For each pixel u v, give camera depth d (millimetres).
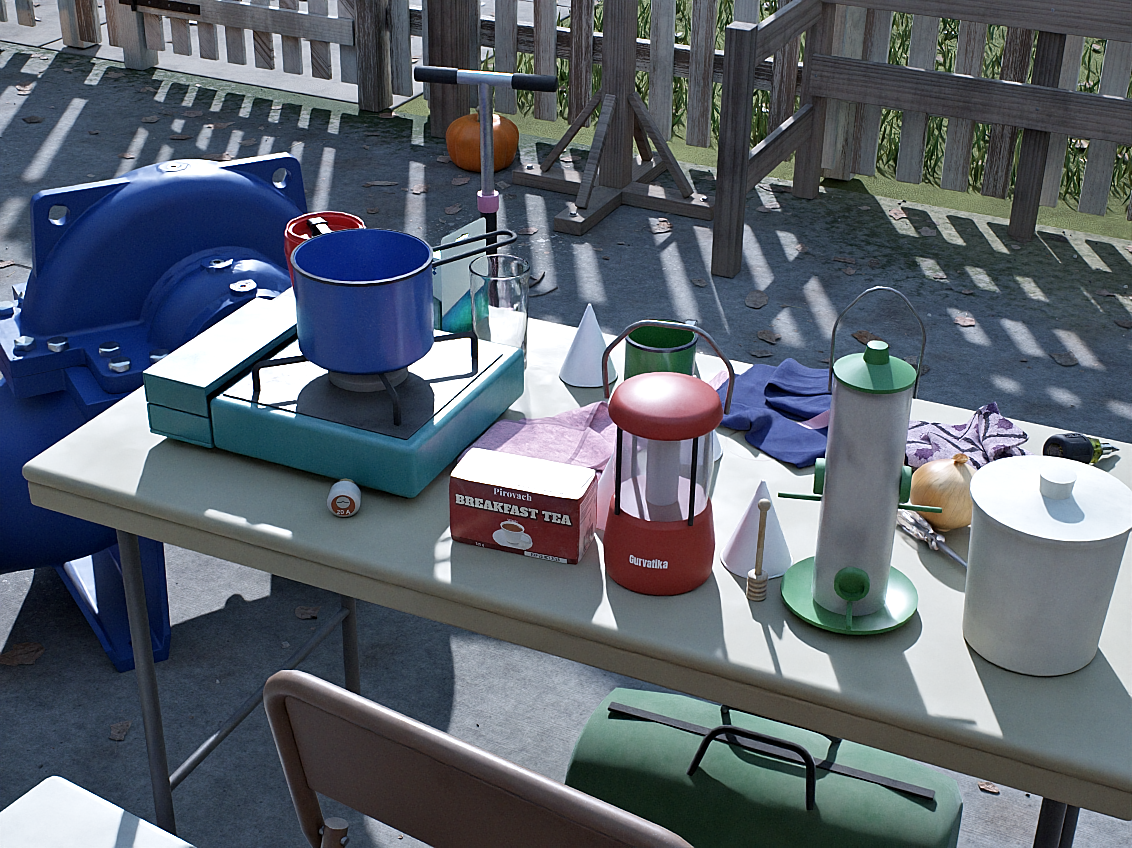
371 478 1740
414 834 1385
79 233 2502
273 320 1936
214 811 2374
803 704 1502
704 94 4696
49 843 1845
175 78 5453
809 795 2069
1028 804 2413
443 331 1951
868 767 2118
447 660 2696
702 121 4735
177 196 2534
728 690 1531
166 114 5115
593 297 3965
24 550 2577
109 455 1830
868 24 4398
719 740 2161
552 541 1644
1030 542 1428
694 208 4411
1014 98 4165
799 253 4223
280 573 1715
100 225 2501
